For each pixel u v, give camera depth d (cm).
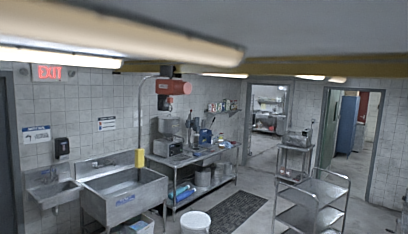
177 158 348.5
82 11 57.6
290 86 499.4
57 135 264.8
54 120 260.4
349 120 673.5
